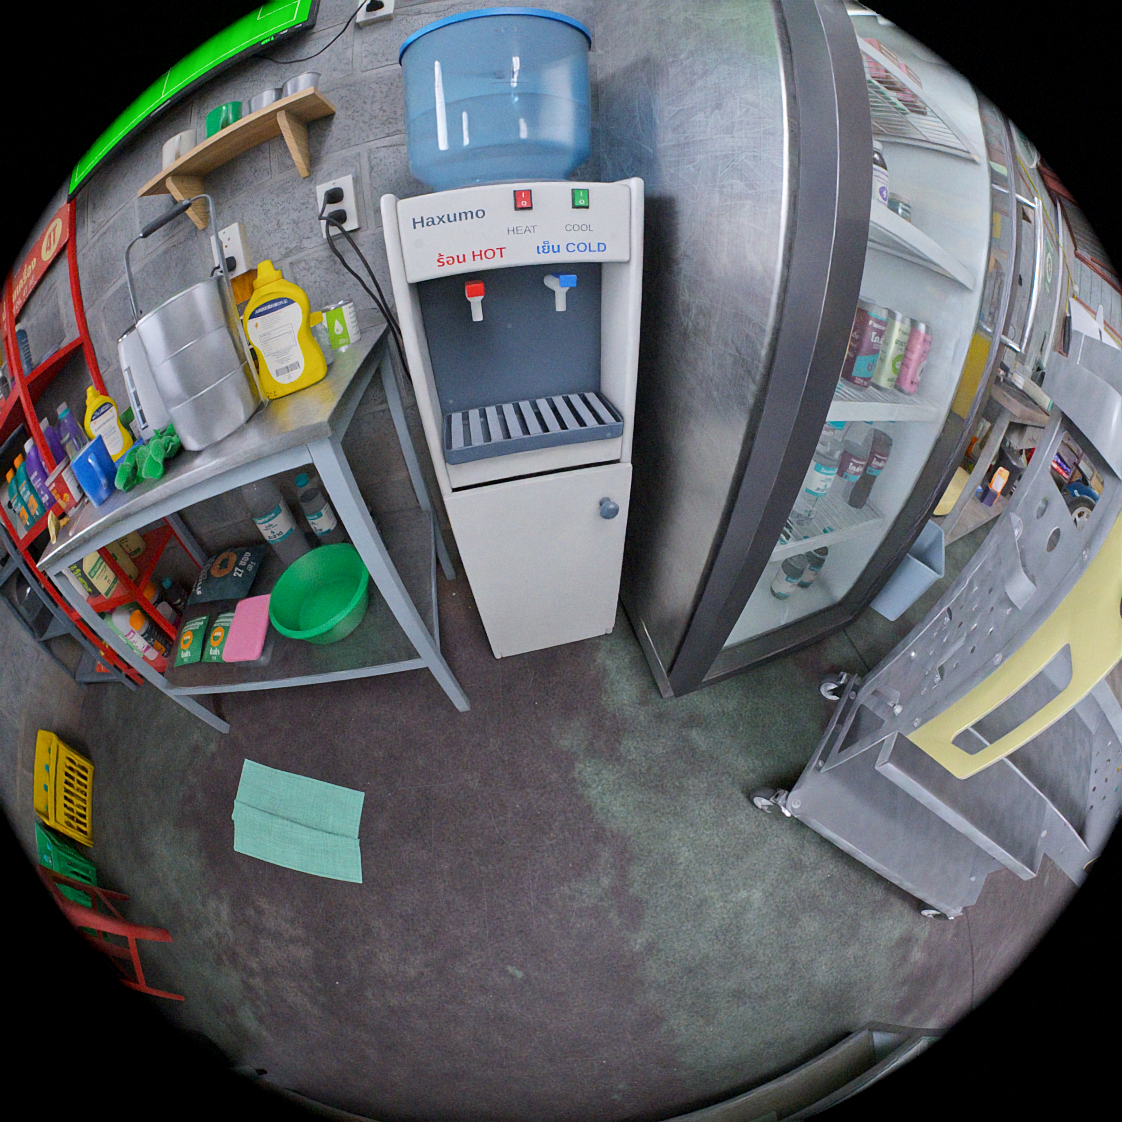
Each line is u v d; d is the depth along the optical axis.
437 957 0.451
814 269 0.221
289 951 0.367
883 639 0.927
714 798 0.702
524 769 0.778
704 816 0.675
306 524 0.970
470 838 0.662
